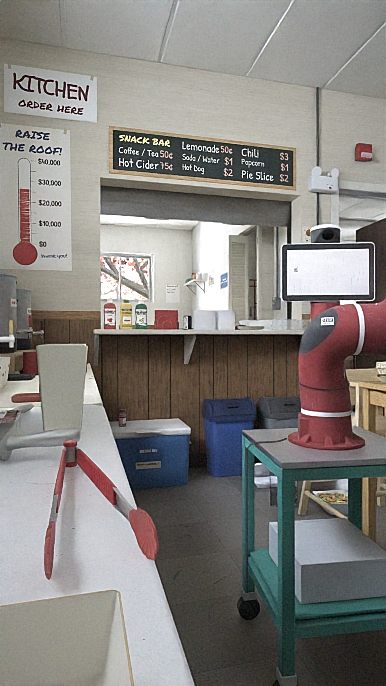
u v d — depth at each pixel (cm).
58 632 18.7
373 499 169.6
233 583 157.5
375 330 107.9
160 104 292.3
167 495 246.5
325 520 135.7
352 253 119.9
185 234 676.9
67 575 27.4
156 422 278.4
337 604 109.2
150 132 289.6
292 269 121.1
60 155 276.1
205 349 300.4
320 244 120.5
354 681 112.3
